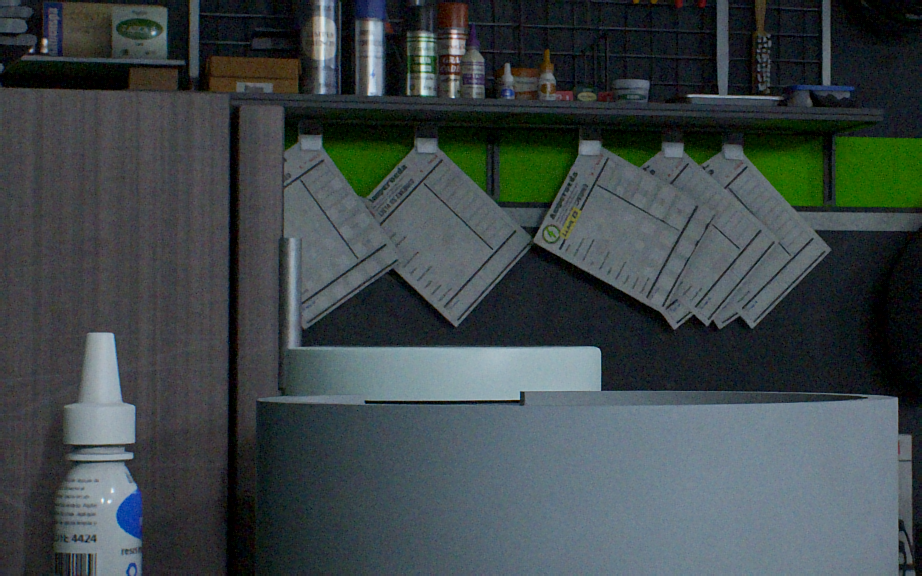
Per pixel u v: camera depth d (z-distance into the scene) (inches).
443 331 178.56
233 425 32.47
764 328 185.08
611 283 179.56
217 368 32.22
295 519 18.53
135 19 164.75
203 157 32.26
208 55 174.72
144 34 164.81
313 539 18.32
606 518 17.57
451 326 178.72
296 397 20.36
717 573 17.80
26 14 34.83
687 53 184.18
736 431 17.91
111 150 31.95
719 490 17.83
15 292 31.58
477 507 17.62
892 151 188.28
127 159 32.00
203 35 174.68
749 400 22.05
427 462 17.74
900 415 187.77
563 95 177.25
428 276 176.96
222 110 32.35
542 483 17.56
